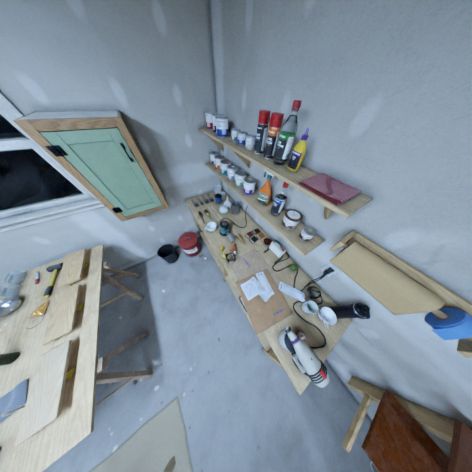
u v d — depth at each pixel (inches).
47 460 21.96
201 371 48.54
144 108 35.65
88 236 50.34
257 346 53.97
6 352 30.17
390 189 17.80
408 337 23.43
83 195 42.07
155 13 27.36
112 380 34.13
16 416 24.63
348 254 21.41
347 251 21.43
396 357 26.86
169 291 66.61
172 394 44.65
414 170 15.50
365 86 16.02
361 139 18.19
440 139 13.36
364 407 32.90
